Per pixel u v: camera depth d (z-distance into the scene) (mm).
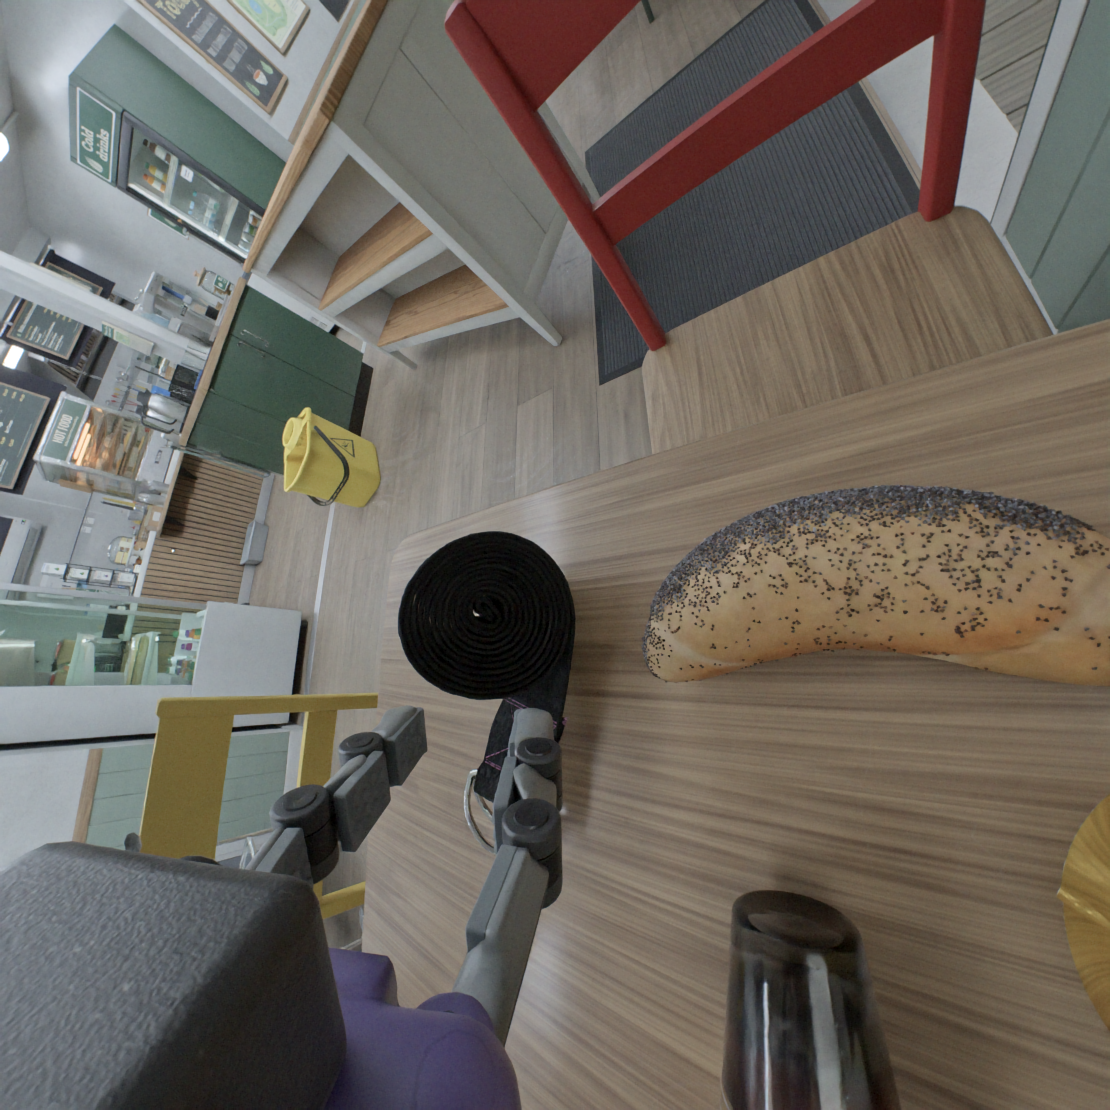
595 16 262
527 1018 175
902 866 107
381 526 1995
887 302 374
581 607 208
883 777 115
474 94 892
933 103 282
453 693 164
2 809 1214
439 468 1738
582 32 271
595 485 218
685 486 183
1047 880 87
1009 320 306
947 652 93
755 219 968
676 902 146
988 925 92
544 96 311
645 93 1385
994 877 94
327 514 2581
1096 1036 75
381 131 784
